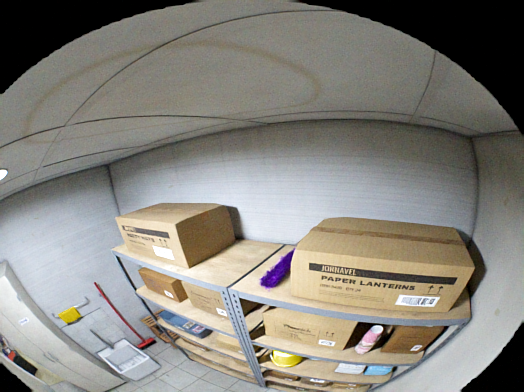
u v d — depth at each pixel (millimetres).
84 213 1624
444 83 82
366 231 681
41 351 657
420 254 474
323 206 944
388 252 522
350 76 210
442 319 389
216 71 212
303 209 1001
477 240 501
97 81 135
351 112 531
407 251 505
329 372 910
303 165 902
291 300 684
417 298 464
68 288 1485
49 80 54
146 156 1381
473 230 560
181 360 1926
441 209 646
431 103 223
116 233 1933
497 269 265
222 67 197
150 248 1059
